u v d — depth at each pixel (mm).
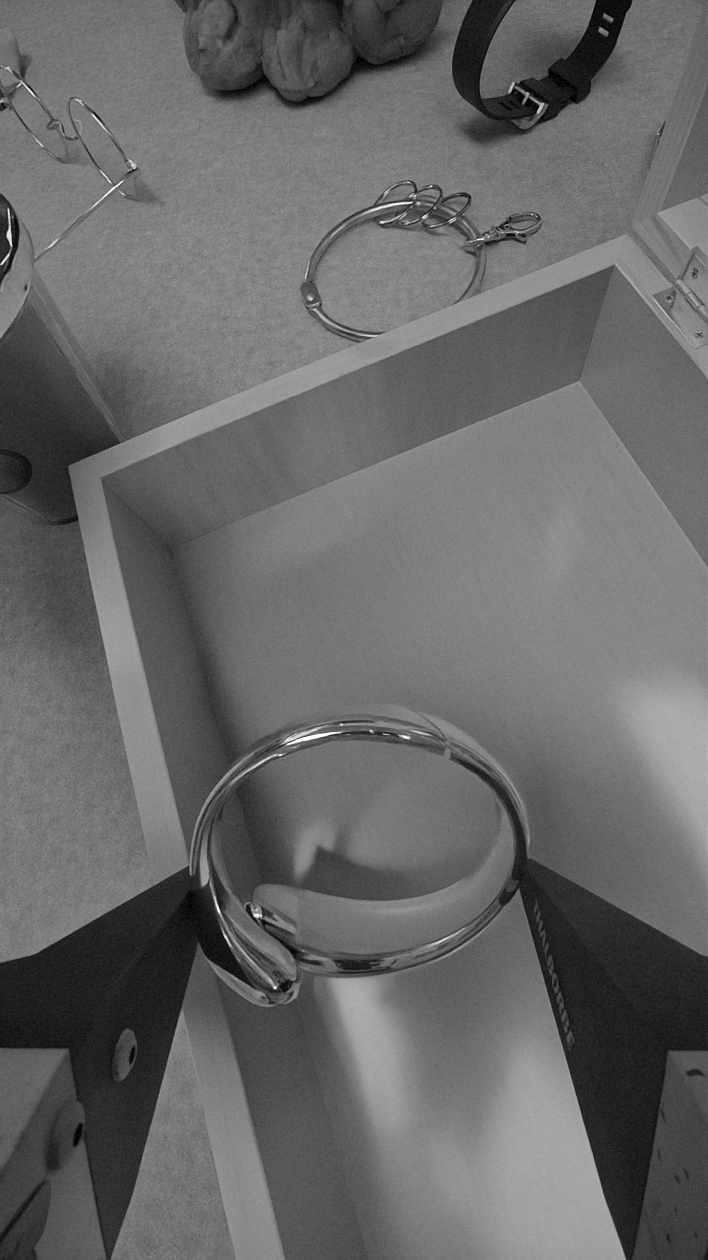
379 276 260
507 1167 146
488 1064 154
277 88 305
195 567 221
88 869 190
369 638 200
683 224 161
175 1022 100
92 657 217
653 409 185
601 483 206
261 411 178
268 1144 118
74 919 185
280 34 283
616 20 258
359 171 286
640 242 243
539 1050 153
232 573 217
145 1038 86
